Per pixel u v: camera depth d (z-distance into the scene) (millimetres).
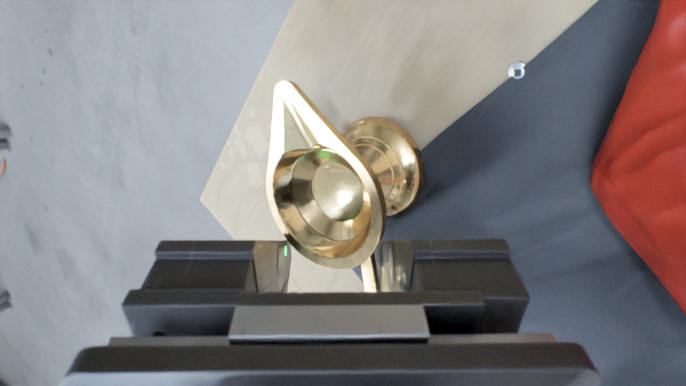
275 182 179
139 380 77
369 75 190
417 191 193
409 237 209
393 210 202
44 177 1817
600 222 159
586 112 148
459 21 161
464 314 92
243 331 83
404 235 210
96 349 80
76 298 2165
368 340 84
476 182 180
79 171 1616
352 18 184
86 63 1317
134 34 1139
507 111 162
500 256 108
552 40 147
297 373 76
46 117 1599
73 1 1233
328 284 256
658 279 156
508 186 173
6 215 2277
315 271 258
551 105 153
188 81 1092
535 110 157
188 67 1072
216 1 944
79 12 1237
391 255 146
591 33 139
